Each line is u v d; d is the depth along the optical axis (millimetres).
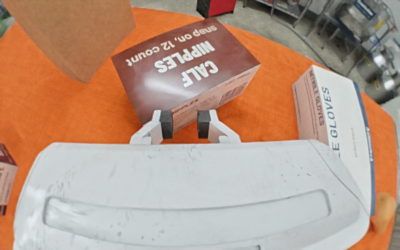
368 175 159
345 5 1071
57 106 215
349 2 999
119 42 260
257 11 1744
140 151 83
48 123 204
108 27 213
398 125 956
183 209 62
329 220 53
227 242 53
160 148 86
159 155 82
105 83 236
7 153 165
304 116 226
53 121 207
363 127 184
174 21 294
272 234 53
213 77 166
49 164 68
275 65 280
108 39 229
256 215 62
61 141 199
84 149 80
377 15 797
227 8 1532
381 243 174
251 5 1782
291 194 67
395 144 267
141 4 1605
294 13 1563
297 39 1651
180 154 83
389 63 1279
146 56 168
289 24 1744
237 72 172
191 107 176
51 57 191
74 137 204
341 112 185
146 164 77
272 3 1567
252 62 179
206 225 59
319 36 1776
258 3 1828
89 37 188
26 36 267
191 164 79
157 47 174
